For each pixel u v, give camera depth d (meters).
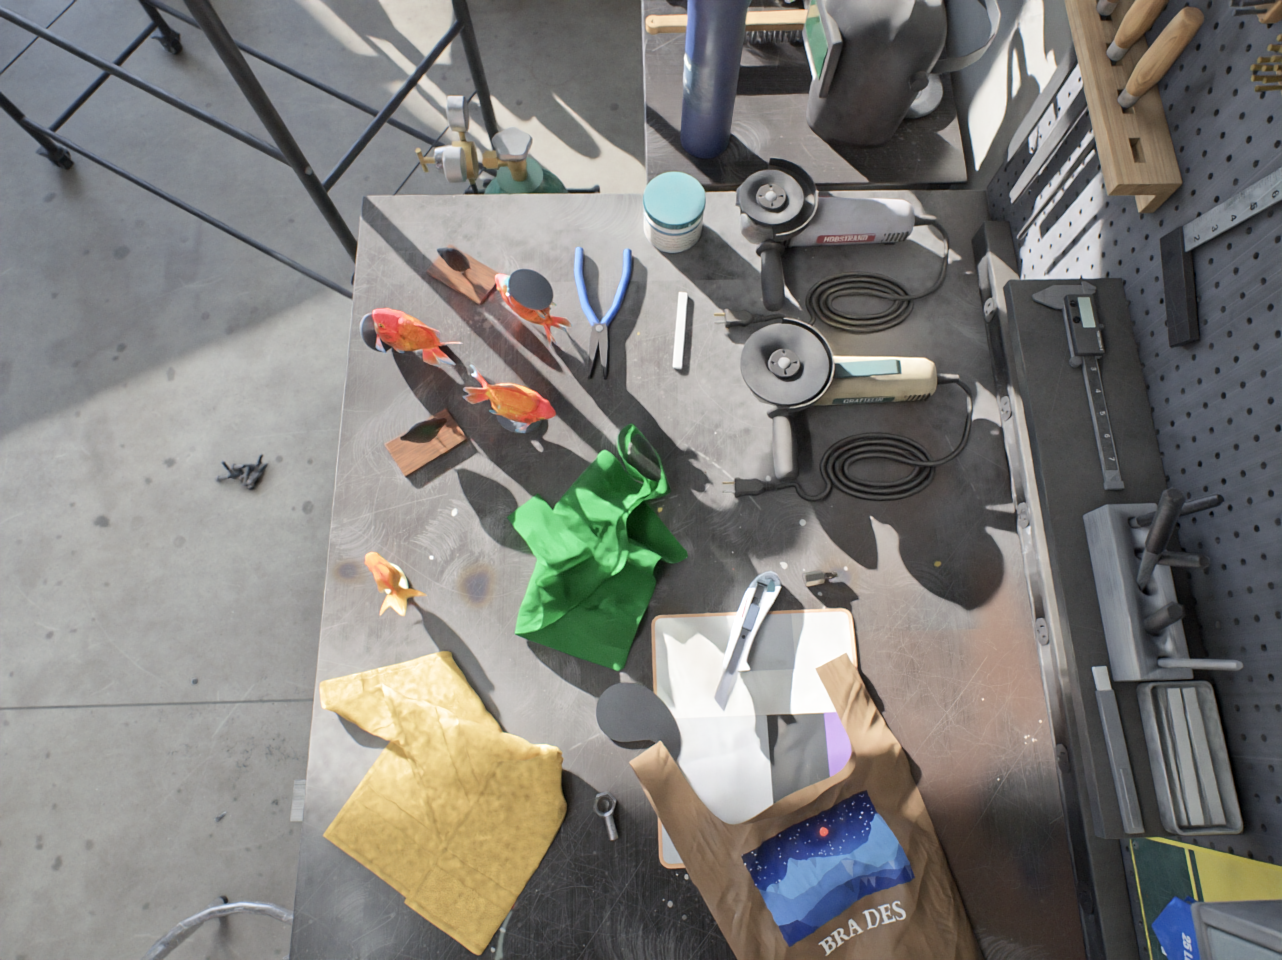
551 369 1.141
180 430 2.098
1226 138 0.738
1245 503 0.724
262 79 2.430
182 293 2.214
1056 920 0.948
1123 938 0.897
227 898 1.779
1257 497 0.710
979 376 1.152
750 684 1.017
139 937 1.755
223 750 1.871
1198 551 0.787
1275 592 0.692
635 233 1.209
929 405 1.137
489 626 1.034
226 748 1.872
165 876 1.791
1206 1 0.760
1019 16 1.170
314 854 0.952
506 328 1.158
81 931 1.756
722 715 1.005
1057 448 0.840
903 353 1.160
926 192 1.242
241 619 1.959
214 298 2.212
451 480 1.090
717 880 0.945
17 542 2.003
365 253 1.189
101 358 2.152
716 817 0.965
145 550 2.004
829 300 1.175
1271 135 0.686
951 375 1.108
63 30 2.467
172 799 1.838
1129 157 0.805
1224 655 0.755
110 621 1.951
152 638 1.942
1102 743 0.754
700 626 1.037
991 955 0.935
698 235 1.189
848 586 1.059
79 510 2.030
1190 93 0.785
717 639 1.032
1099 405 0.850
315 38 2.479
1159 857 0.852
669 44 1.377
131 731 1.879
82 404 2.113
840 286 1.182
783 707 1.009
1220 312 0.750
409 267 1.184
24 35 2.459
